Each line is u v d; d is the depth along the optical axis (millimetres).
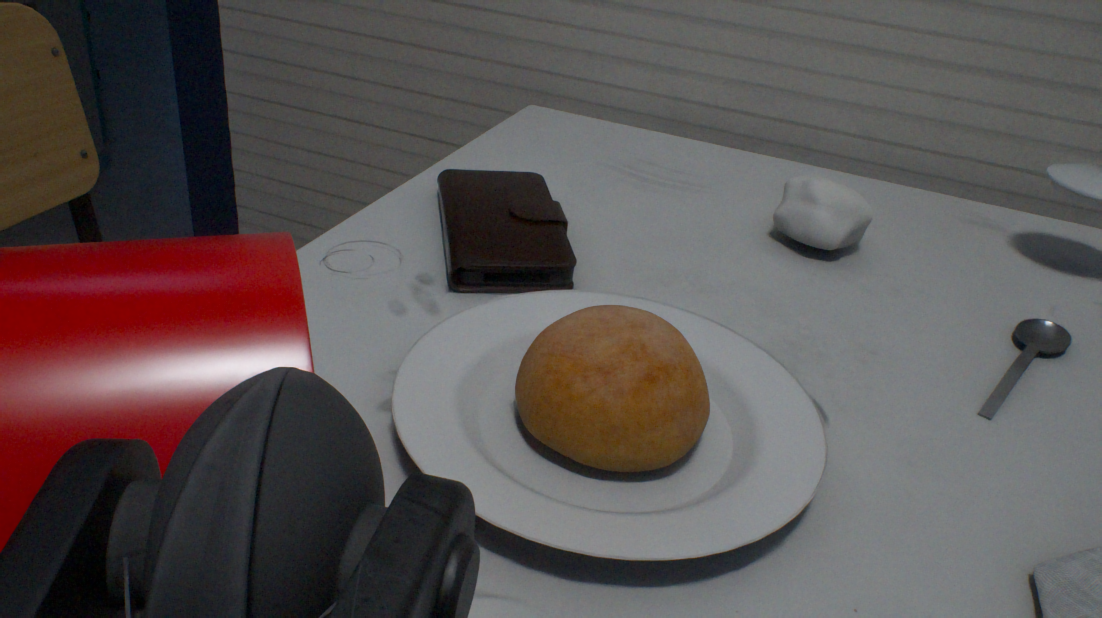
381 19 906
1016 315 550
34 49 779
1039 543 365
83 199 871
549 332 376
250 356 213
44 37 787
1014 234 672
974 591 337
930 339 511
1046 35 693
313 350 436
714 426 406
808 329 507
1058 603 322
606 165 713
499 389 414
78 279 218
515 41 863
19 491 189
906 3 720
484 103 906
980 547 359
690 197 670
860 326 516
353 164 1004
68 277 218
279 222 1087
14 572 74
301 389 91
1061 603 322
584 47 840
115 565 86
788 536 354
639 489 362
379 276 510
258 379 89
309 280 497
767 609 319
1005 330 531
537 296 470
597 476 367
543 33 849
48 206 816
